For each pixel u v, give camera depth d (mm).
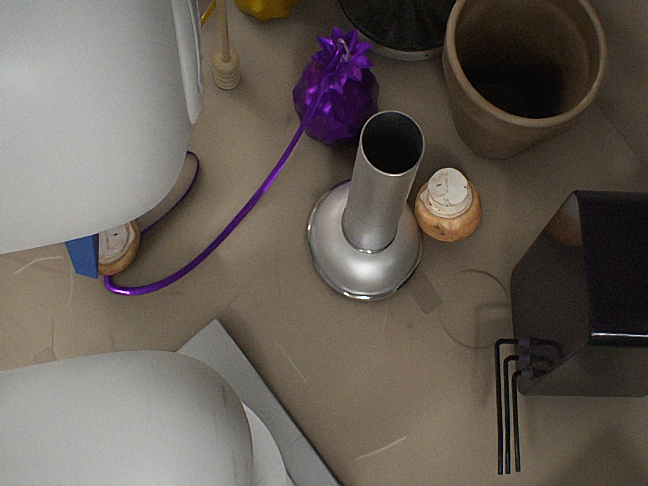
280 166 649
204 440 315
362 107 639
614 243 498
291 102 681
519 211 668
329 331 627
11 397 316
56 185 158
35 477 301
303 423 605
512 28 653
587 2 612
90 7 147
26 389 318
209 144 664
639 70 637
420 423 612
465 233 631
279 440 592
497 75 689
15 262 624
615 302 487
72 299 619
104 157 158
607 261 494
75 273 625
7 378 326
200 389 325
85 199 164
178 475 309
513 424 568
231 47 692
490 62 679
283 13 687
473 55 662
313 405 610
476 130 632
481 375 626
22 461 302
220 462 319
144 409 312
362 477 597
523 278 611
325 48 616
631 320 485
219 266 635
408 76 696
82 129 153
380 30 680
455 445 609
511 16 644
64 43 146
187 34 167
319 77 632
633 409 627
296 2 693
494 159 680
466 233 632
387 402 615
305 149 670
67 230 172
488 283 648
